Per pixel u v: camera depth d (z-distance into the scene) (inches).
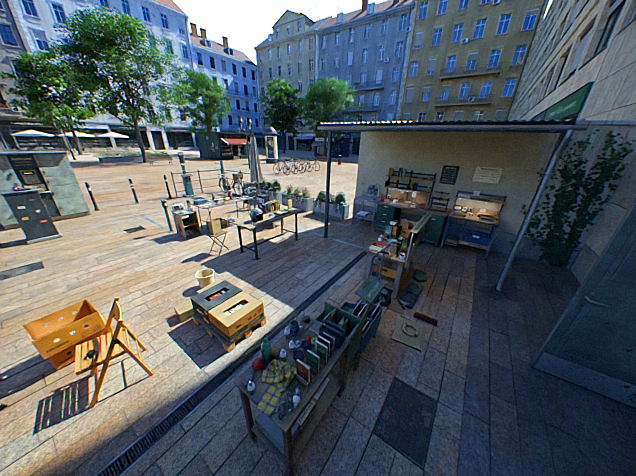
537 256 188.87
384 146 233.45
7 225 219.18
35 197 189.39
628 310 74.17
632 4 207.68
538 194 121.82
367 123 171.63
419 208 209.32
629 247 69.35
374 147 239.80
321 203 283.77
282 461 61.52
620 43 206.67
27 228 190.09
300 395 56.72
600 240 151.87
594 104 226.03
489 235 201.95
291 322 74.06
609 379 83.15
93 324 94.82
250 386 55.07
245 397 62.17
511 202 187.97
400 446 71.02
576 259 174.27
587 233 167.27
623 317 75.44
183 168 352.84
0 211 212.44
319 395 78.05
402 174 232.22
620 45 205.56
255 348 103.46
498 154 182.72
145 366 86.76
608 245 72.15
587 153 154.37
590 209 162.09
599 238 153.63
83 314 102.49
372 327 96.36
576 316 82.62
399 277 132.47
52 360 87.59
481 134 184.83
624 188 143.19
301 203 302.25
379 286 70.90
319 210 289.40
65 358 90.76
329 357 66.75
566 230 173.62
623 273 71.99
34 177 225.35
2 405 75.85
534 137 167.25
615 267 72.59
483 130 128.45
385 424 76.64
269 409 53.35
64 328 86.77
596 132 148.92
